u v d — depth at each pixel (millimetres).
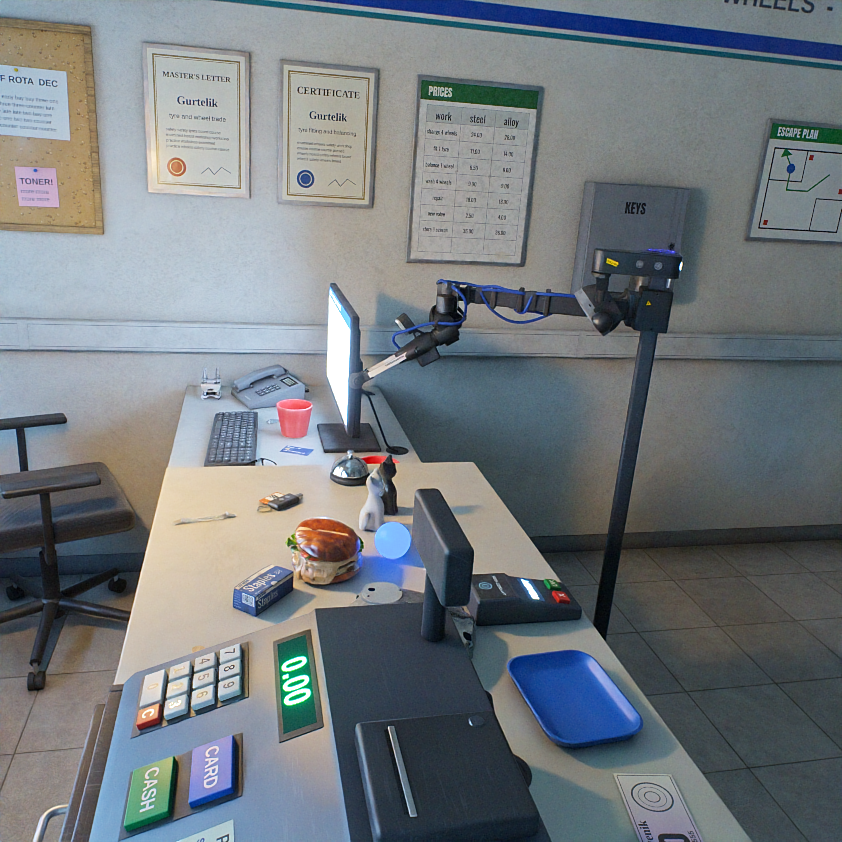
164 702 739
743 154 2925
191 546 1310
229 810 599
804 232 3073
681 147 2865
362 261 2755
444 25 2556
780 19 2786
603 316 1702
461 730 624
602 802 836
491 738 618
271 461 2034
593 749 912
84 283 2584
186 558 1271
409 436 3018
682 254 3008
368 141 2613
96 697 2276
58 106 2387
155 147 2482
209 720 701
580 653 1063
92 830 623
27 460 2620
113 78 2405
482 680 1021
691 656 2674
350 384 1861
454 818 540
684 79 2784
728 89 2830
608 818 816
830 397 3381
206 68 2438
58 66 2353
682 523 3436
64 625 2601
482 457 3116
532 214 2830
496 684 1015
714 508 3446
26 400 2669
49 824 1846
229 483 1567
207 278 2662
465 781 573
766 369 3263
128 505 2382
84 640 2531
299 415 2288
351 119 2579
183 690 739
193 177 2535
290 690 709
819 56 2861
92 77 2376
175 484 1545
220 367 2773
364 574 1260
